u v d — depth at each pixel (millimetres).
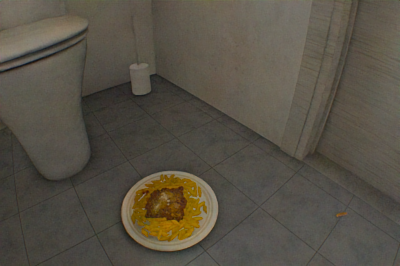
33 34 392
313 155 785
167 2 1014
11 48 326
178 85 1217
